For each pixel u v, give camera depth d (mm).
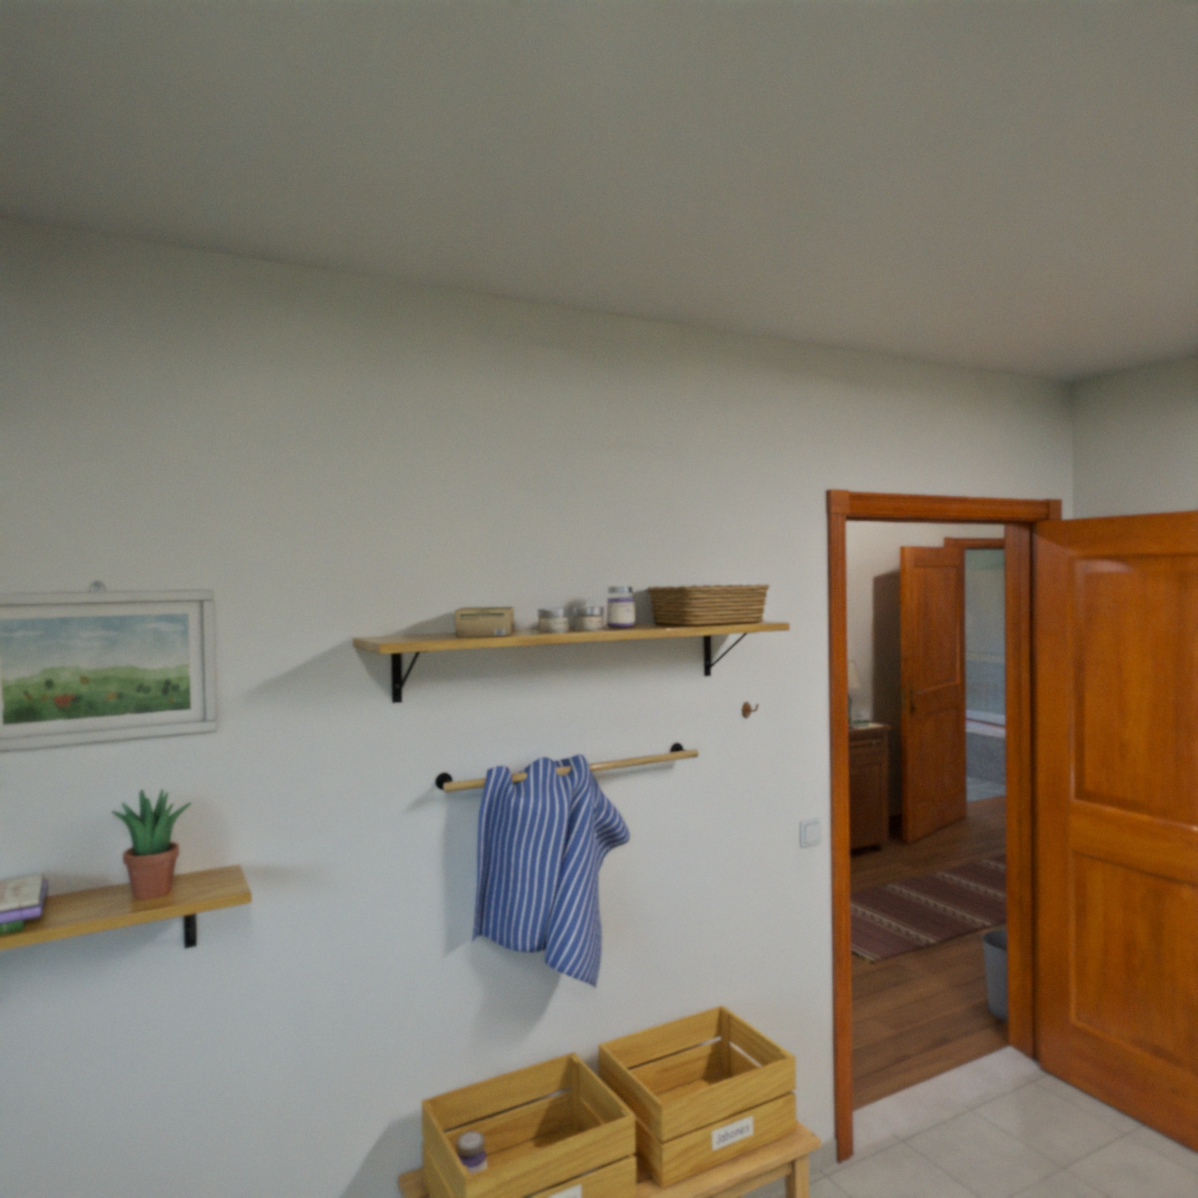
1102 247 1893
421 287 2048
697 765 2456
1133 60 1204
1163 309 2356
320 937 1961
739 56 1172
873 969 4027
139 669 1769
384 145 1393
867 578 6134
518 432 2174
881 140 1405
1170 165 1518
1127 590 2881
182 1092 1831
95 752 1743
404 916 2053
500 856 2081
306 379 1926
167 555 1798
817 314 2332
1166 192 1626
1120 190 1612
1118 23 1123
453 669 2101
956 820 6409
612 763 2230
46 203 1593
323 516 1948
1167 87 1274
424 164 1458
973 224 1751
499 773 2072
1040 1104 3007
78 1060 1739
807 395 2631
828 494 2664
